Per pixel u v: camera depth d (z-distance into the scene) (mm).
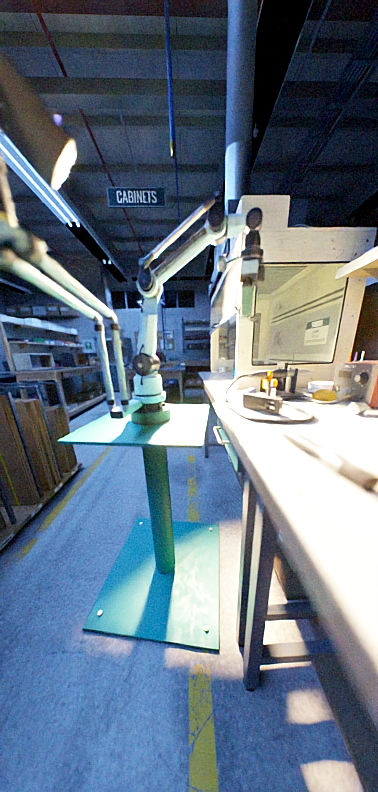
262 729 566
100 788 494
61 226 4019
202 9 1358
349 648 123
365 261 627
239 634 702
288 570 802
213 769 513
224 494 1517
